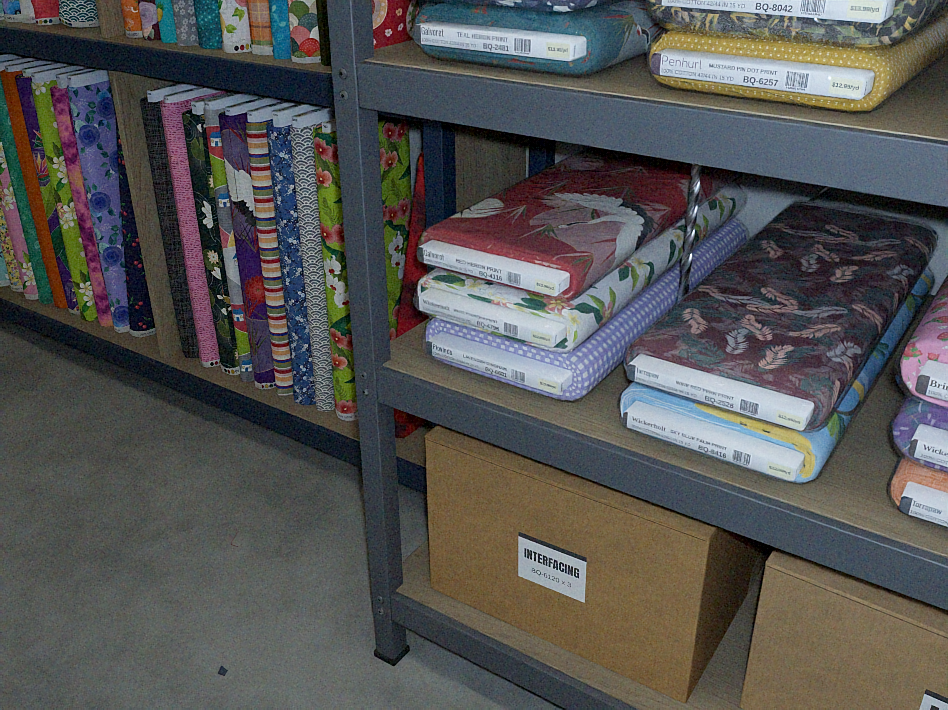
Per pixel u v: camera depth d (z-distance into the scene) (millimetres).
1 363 2299
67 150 2007
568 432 1060
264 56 1570
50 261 2236
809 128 771
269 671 1426
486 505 1245
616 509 1122
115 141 2017
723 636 1289
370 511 1313
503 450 1222
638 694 1206
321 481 1859
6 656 1454
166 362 2047
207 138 1737
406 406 1186
